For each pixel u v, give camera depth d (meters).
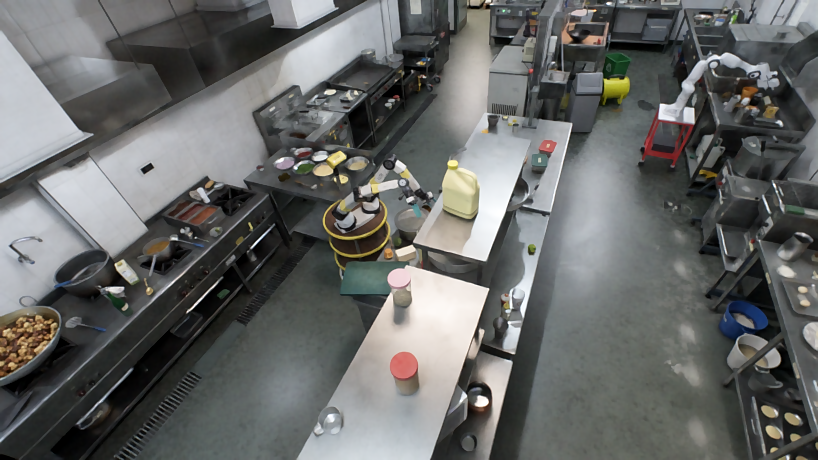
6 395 2.400
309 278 3.971
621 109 6.089
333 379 3.138
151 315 2.907
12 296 2.752
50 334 2.521
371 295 2.567
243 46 3.031
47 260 2.899
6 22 2.418
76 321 2.782
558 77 5.327
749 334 2.914
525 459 2.608
